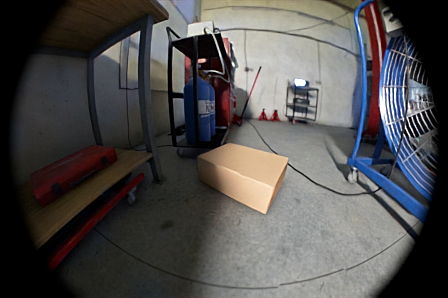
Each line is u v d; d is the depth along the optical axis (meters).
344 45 1.699
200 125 0.740
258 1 1.751
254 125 2.044
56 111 0.281
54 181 0.133
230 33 2.234
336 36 1.670
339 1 1.042
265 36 2.142
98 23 0.198
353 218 0.251
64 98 0.317
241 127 1.857
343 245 0.182
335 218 0.284
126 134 0.905
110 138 0.728
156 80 1.237
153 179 0.564
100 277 0.101
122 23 0.271
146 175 0.593
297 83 2.052
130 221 0.303
